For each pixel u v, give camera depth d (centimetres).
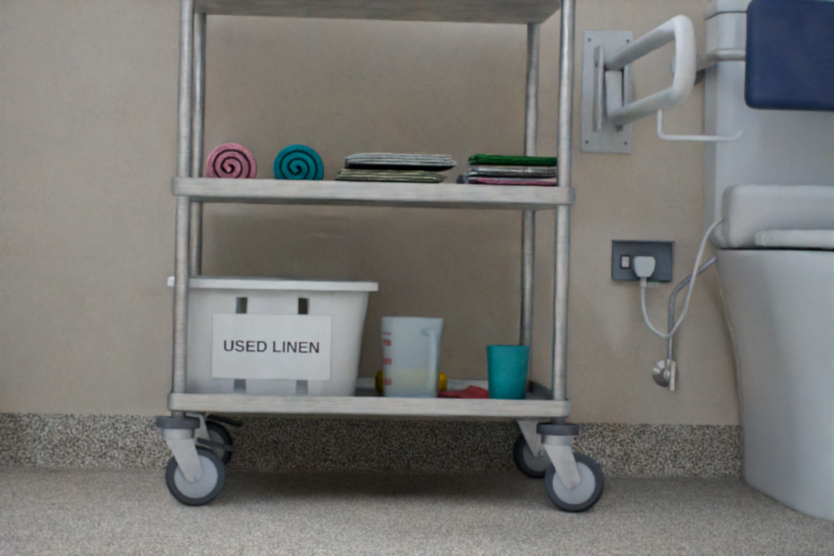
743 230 341.2
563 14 317.0
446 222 371.8
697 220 375.2
